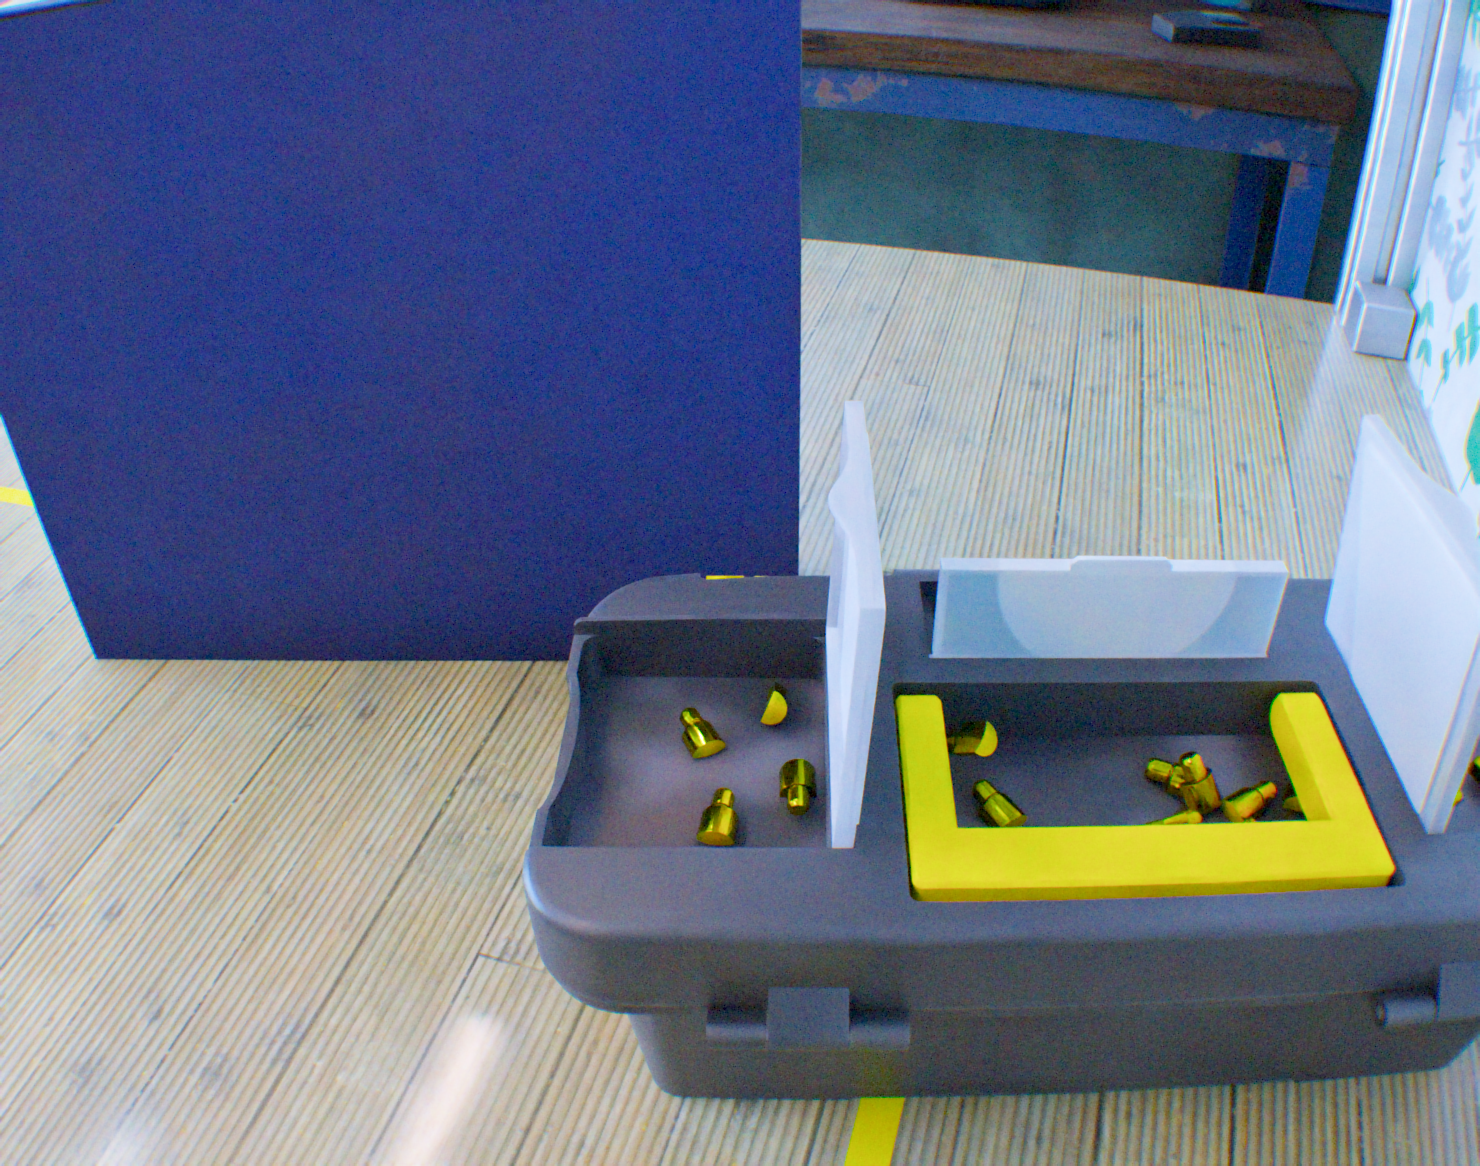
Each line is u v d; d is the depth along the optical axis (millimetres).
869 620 243
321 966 386
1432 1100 328
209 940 393
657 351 423
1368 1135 321
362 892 411
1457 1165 309
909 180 1511
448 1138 336
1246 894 266
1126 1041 314
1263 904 264
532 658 509
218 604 494
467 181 385
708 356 424
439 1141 335
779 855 282
